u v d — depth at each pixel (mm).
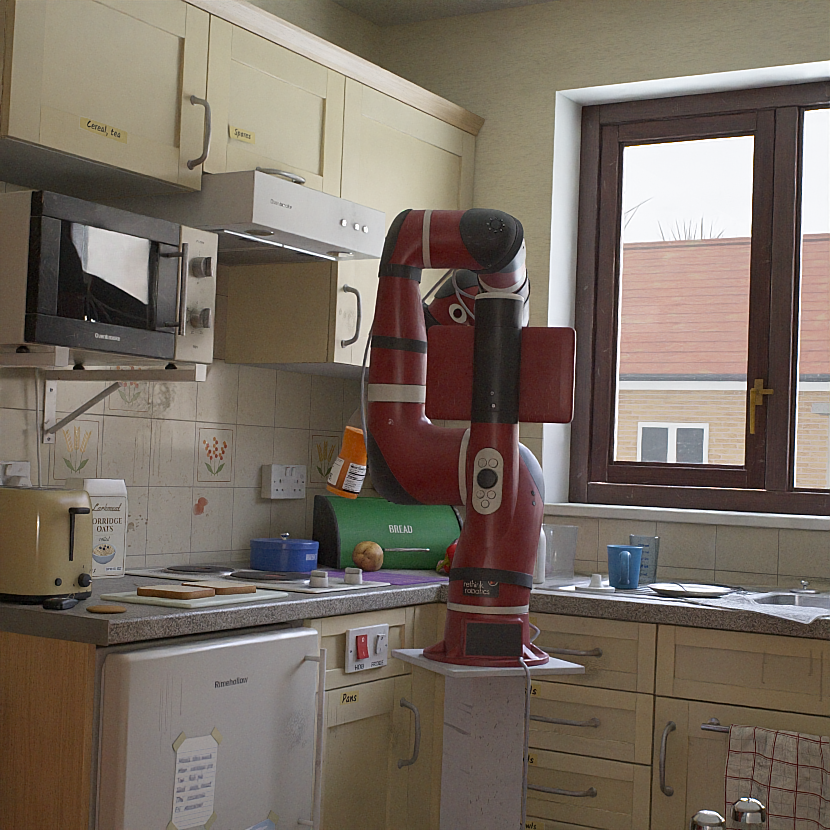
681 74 3419
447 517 3465
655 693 2771
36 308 2278
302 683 2536
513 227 2394
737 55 3347
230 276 3310
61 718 2168
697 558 3327
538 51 3628
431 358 2378
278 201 2744
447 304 2820
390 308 2406
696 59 3401
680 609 2717
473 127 3673
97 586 2646
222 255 3083
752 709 2648
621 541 3430
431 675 2999
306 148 3053
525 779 2163
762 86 3471
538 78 3624
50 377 2802
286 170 2978
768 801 2550
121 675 2140
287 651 2495
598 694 2813
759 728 2595
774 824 2544
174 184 2682
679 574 3349
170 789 2226
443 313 2828
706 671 2707
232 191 2702
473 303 2794
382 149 3320
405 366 2403
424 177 3491
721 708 2680
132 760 2149
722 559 3295
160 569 3019
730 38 3358
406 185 3417
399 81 3325
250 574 2891
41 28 2366
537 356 2328
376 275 3306
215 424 3278
